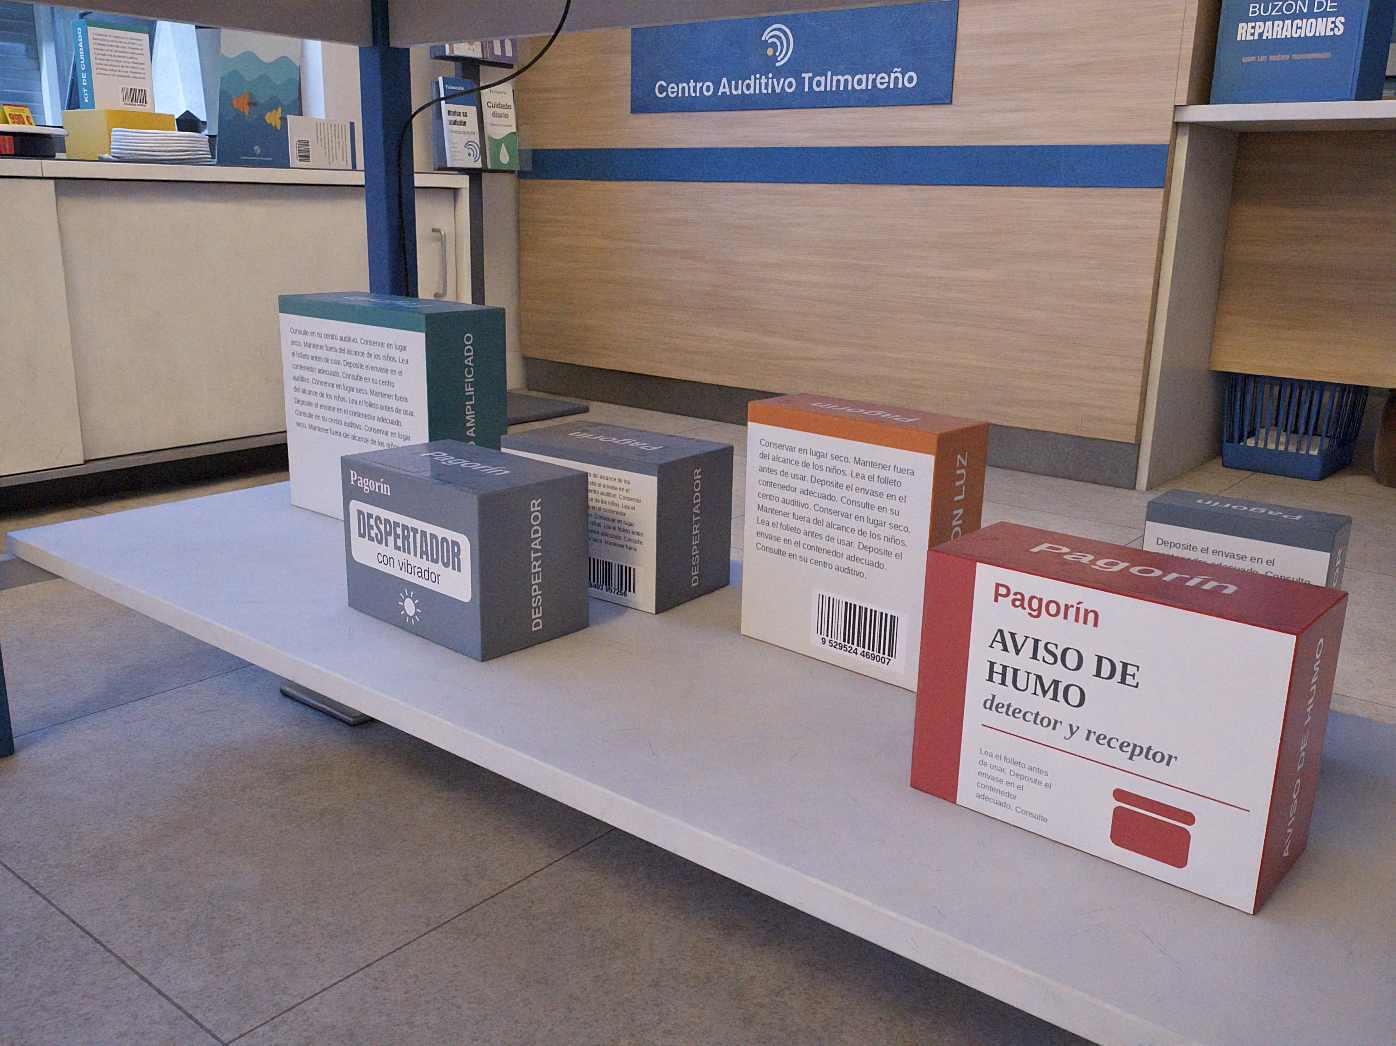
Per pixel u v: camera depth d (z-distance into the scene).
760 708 0.841
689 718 0.822
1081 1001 0.545
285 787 1.179
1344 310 2.486
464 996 0.879
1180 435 2.604
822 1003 0.881
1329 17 2.154
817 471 0.899
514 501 0.904
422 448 1.028
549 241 3.380
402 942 0.940
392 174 1.460
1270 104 2.195
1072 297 2.477
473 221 3.131
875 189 2.713
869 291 2.771
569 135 3.260
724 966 0.920
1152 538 0.779
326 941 0.939
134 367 2.179
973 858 0.655
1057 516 2.272
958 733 0.702
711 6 1.132
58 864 1.036
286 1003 0.867
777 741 0.790
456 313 1.164
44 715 1.325
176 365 2.240
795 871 0.639
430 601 0.941
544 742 0.781
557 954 0.930
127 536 1.214
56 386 2.059
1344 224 2.457
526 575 0.927
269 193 2.323
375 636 0.959
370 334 1.197
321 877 1.026
